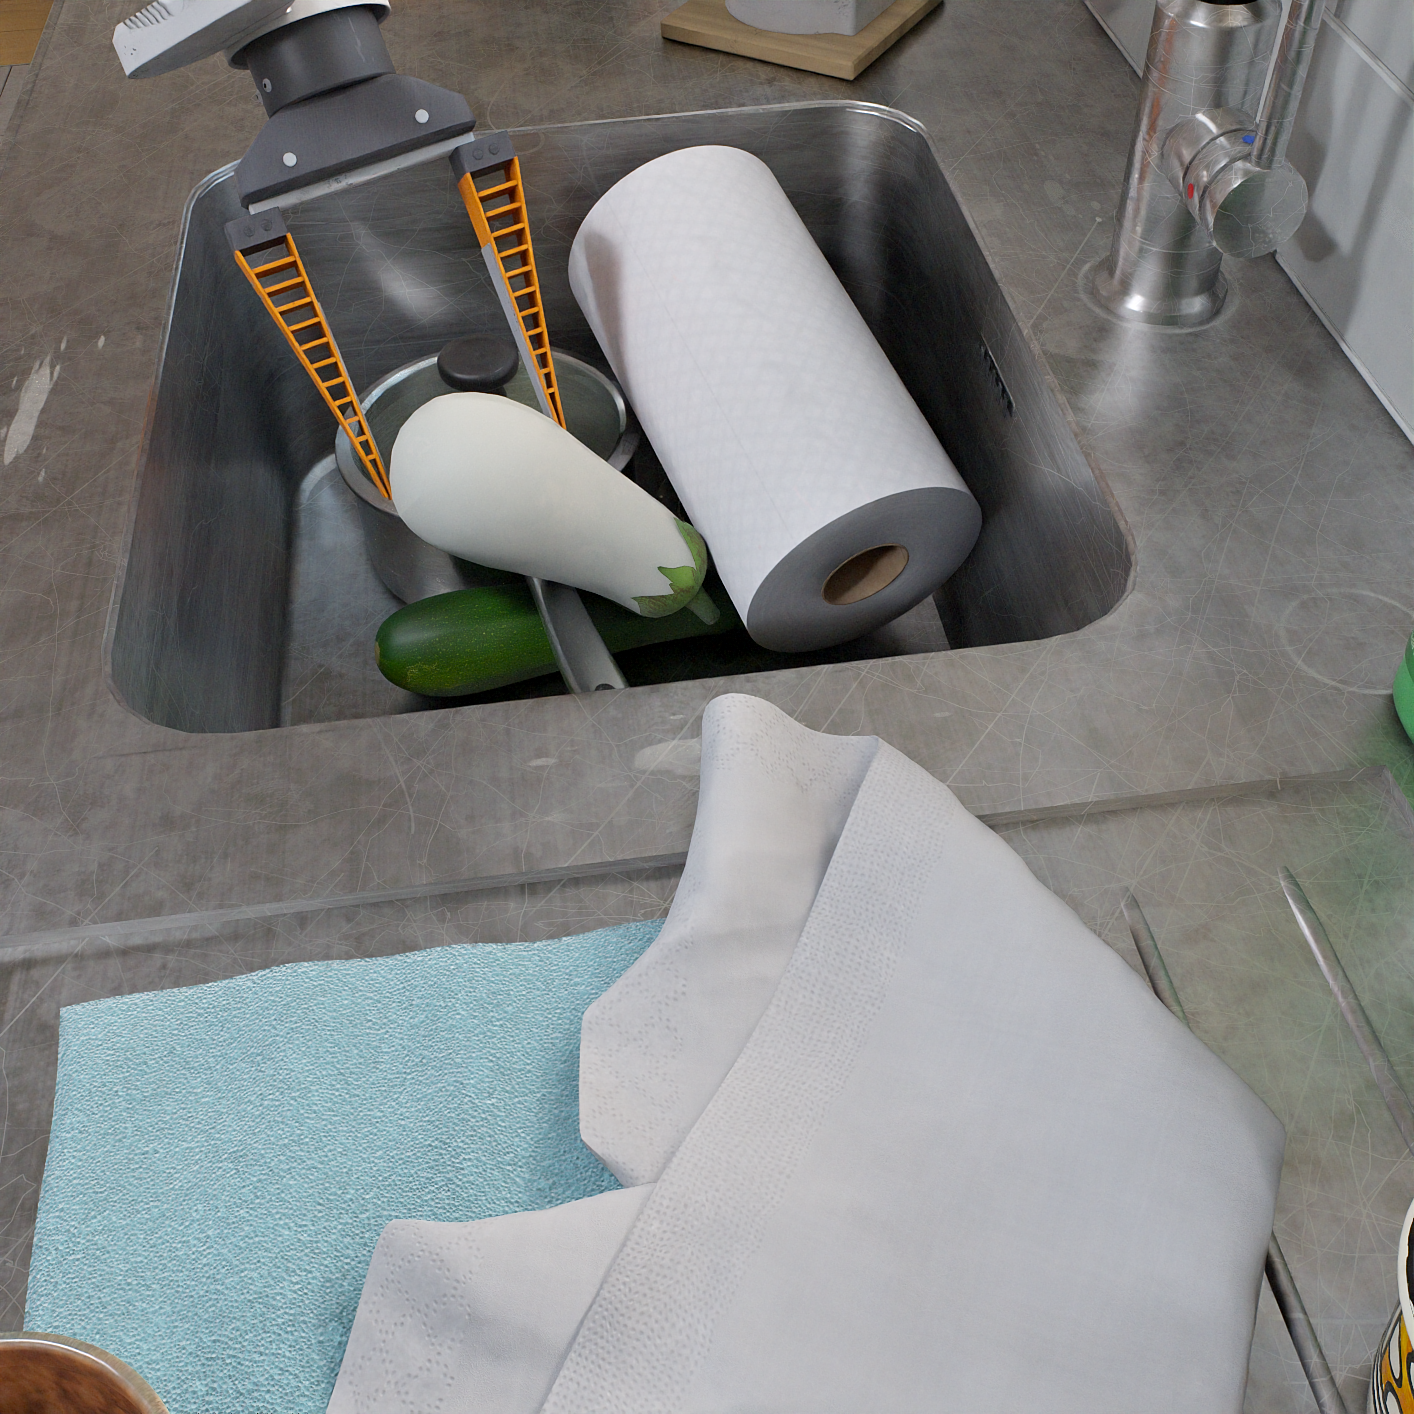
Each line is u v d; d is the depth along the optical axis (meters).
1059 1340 0.361
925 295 0.810
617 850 0.478
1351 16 0.613
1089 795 0.487
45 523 0.595
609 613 0.763
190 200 0.766
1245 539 0.568
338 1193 0.407
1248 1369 0.352
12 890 0.474
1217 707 0.511
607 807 0.490
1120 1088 0.398
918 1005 0.434
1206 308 0.664
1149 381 0.637
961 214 0.740
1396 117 0.590
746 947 0.440
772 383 0.711
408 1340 0.371
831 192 0.849
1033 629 0.681
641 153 0.822
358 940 0.465
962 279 0.746
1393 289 0.606
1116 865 0.476
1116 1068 0.402
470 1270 0.373
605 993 0.435
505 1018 0.441
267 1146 0.415
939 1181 0.394
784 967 0.443
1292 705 0.511
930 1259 0.380
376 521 0.788
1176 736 0.503
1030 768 0.496
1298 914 0.460
